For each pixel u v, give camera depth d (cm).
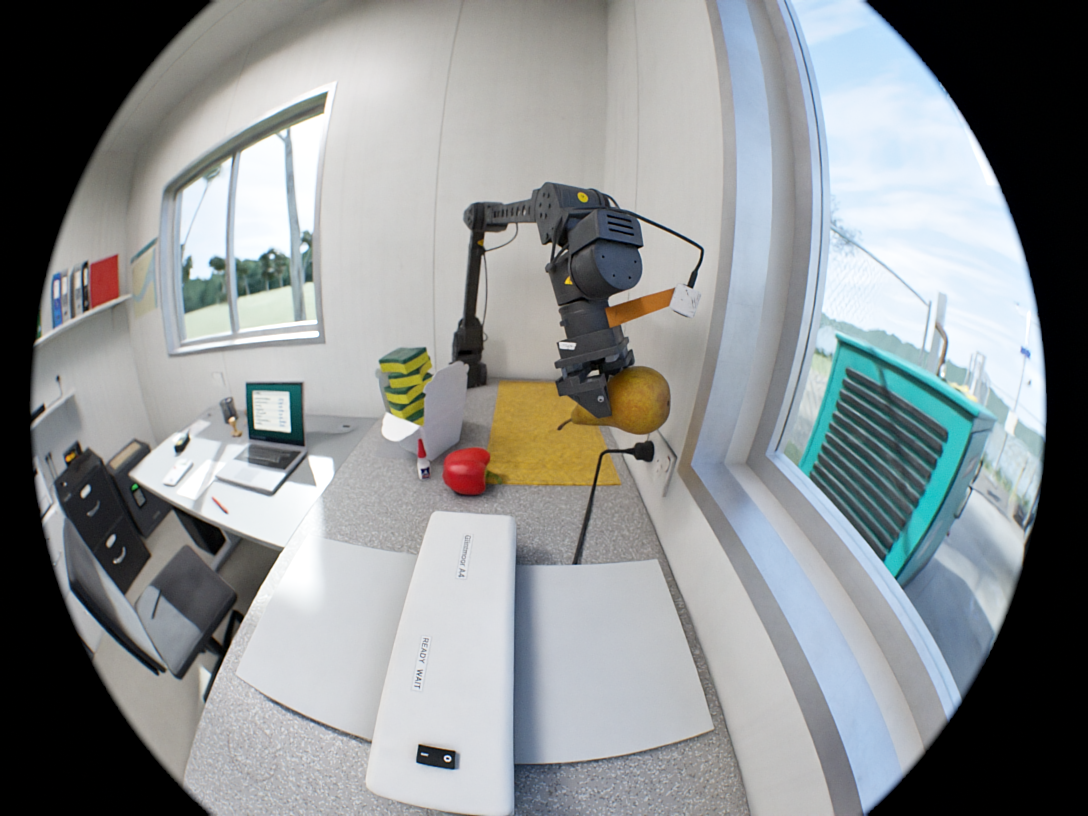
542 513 53.4
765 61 17.2
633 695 23.1
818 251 25.6
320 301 98.1
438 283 99.7
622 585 36.6
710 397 36.6
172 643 28.6
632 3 35.3
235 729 10.2
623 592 35.6
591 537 48.6
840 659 12.3
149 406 107.6
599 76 70.0
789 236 28.2
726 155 26.4
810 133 19.0
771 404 36.0
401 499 53.2
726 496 34.2
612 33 55.5
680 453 44.7
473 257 77.4
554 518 52.4
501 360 111.3
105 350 59.1
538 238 95.2
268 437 87.0
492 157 83.2
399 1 45.7
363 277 96.6
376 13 47.1
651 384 32.1
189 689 33.6
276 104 58.9
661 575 37.7
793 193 25.7
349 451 94.0
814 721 9.5
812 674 12.5
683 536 41.1
